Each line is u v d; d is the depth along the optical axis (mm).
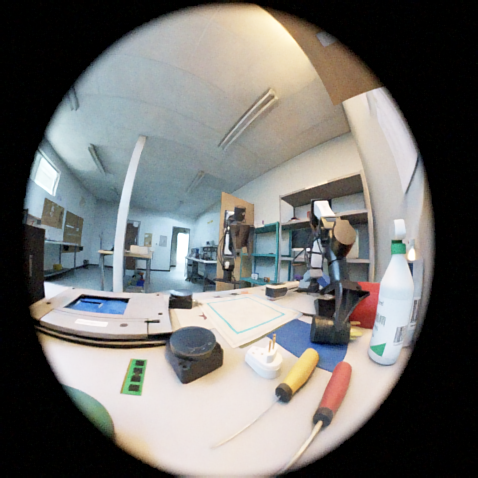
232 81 981
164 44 481
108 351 130
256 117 1391
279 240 1759
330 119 1122
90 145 1391
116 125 1290
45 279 1099
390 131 134
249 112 1300
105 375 87
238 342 235
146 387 103
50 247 1385
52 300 115
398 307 84
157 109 1258
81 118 818
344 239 219
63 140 909
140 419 59
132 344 164
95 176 2463
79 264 2952
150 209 5609
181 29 374
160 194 4109
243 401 108
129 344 161
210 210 5212
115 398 66
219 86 1047
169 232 6142
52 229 1439
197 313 355
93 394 51
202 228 5812
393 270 110
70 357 69
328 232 312
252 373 156
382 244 558
